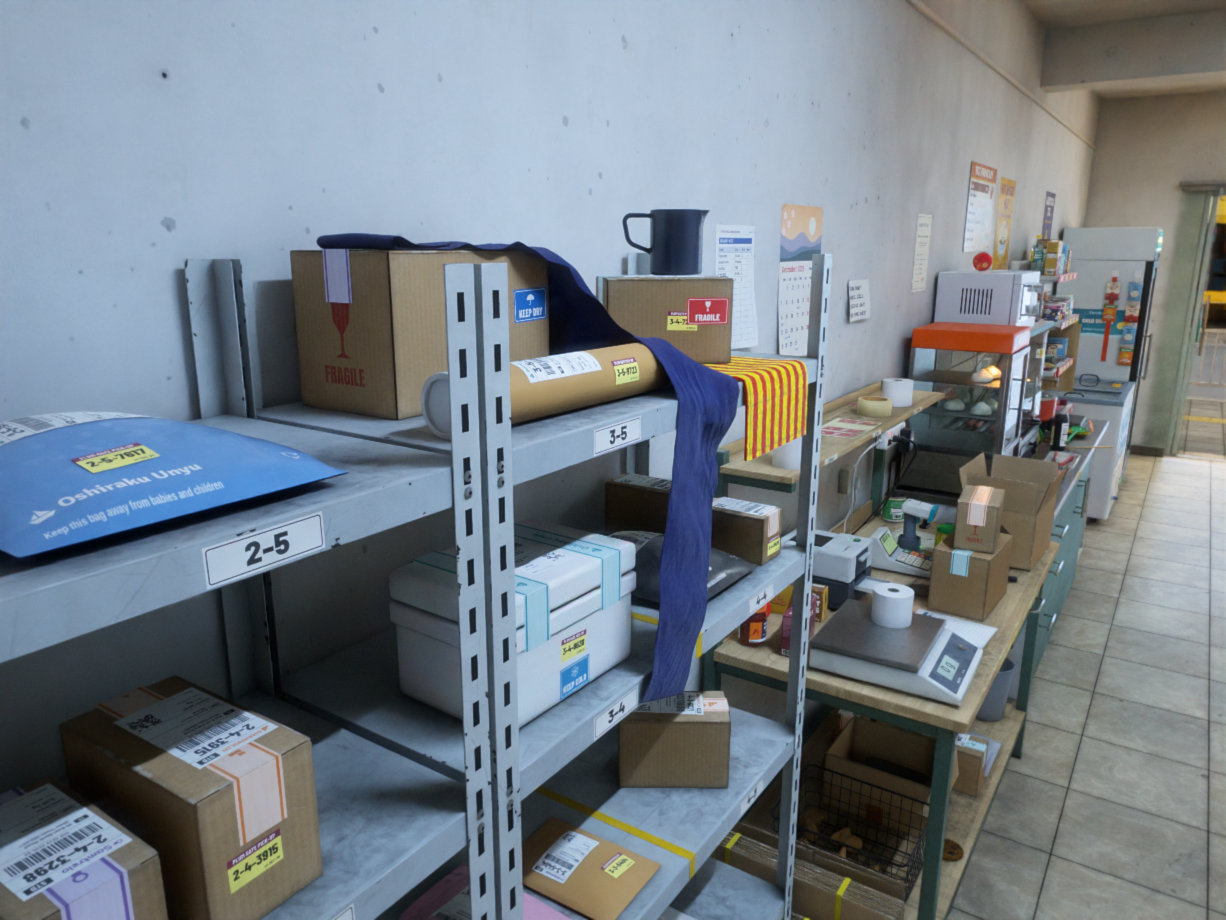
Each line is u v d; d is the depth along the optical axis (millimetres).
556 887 1283
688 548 1191
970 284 3592
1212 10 4527
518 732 928
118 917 629
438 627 1020
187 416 1005
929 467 3414
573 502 1679
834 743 2607
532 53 1407
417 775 937
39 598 513
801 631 1644
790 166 2302
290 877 756
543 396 965
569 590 1052
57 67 845
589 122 1557
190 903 705
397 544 1308
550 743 997
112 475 617
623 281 1375
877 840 2438
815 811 2469
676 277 1419
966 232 4010
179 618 1031
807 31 2274
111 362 926
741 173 2074
